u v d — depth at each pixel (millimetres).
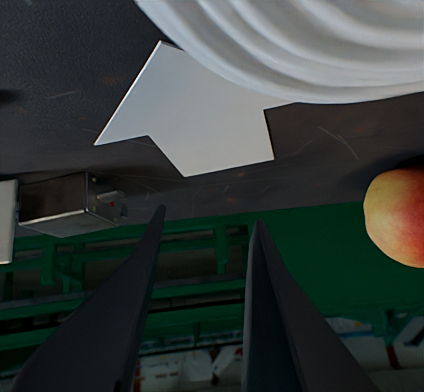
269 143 266
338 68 109
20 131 225
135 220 393
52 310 2166
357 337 30659
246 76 107
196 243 2289
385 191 306
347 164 318
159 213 143
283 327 112
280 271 130
